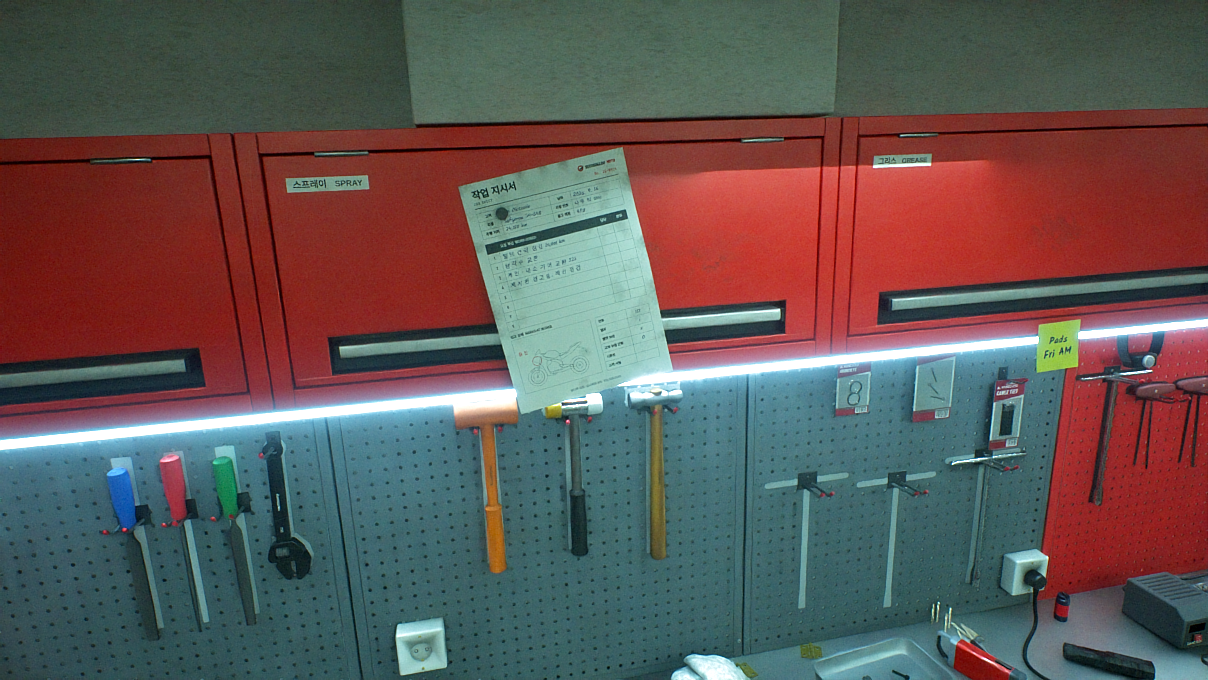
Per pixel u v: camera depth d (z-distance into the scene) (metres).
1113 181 0.972
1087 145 0.949
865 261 0.919
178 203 0.732
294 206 0.757
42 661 1.079
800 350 0.929
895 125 0.883
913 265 0.936
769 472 1.278
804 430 1.273
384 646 1.196
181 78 0.957
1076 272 0.994
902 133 0.884
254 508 1.093
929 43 1.175
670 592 1.293
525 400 0.843
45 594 1.056
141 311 0.749
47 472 1.017
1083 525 1.474
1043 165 0.942
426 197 0.783
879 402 1.293
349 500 1.123
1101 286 0.996
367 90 1.010
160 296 0.749
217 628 1.126
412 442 1.122
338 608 1.162
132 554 1.049
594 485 1.209
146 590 1.066
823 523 1.330
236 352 0.779
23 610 1.055
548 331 0.832
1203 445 1.493
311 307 0.785
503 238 0.810
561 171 0.807
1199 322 1.096
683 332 0.907
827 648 1.378
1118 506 1.483
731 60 0.901
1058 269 0.987
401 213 0.782
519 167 0.797
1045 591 1.495
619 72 0.875
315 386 0.813
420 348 0.811
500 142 0.786
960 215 0.933
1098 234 0.987
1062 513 1.453
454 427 1.131
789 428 1.265
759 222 0.875
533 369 0.838
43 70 0.922
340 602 1.160
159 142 0.716
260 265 0.763
